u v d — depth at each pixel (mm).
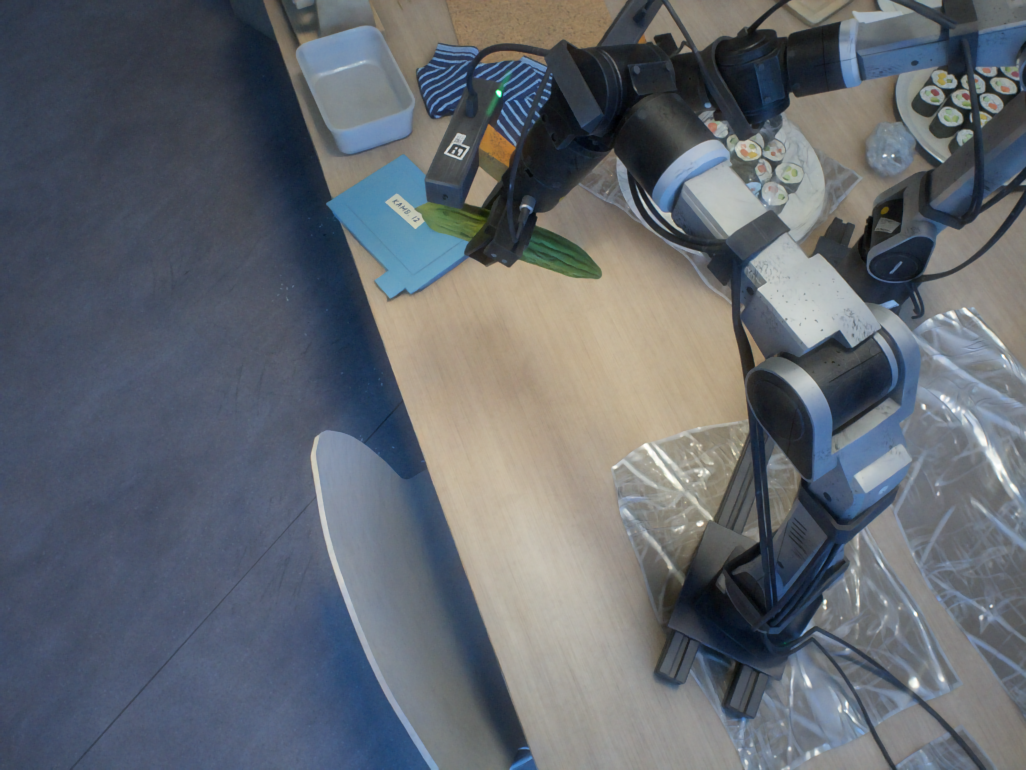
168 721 1465
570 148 557
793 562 604
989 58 608
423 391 938
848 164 1105
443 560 1151
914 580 863
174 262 1884
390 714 1485
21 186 1964
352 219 1023
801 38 669
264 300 1848
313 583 1582
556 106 535
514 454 909
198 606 1555
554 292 1001
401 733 1472
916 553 875
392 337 967
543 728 789
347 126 1103
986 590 860
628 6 753
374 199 1036
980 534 886
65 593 1555
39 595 1552
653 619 837
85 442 1688
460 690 971
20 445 1680
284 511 1641
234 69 2147
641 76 503
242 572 1586
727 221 479
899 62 641
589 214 1053
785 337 458
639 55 514
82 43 2174
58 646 1513
